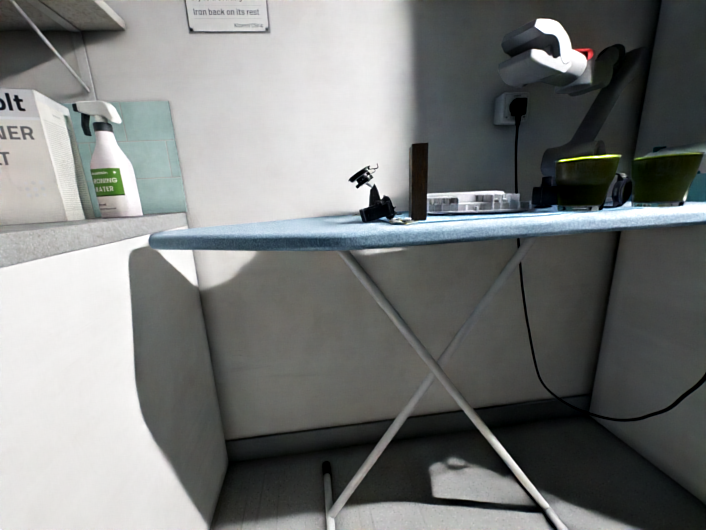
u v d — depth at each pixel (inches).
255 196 31.78
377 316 36.60
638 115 34.26
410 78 30.73
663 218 17.22
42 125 21.31
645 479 33.48
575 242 37.18
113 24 26.13
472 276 36.74
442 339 38.36
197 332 31.56
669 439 33.35
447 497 32.72
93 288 17.08
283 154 31.11
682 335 31.45
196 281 32.33
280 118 30.28
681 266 31.10
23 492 12.30
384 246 15.90
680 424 32.22
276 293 34.53
